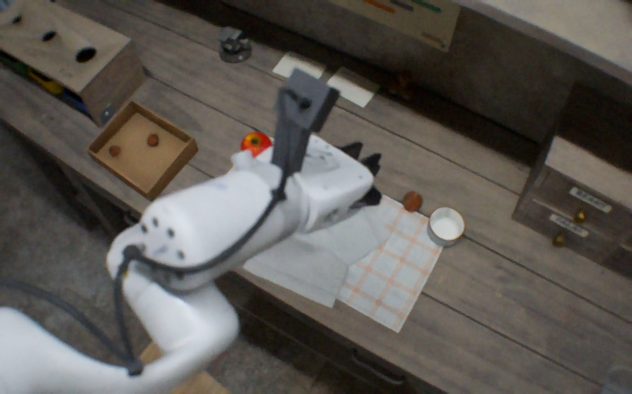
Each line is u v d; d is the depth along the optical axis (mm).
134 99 1188
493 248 1003
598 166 847
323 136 1133
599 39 629
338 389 1644
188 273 384
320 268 969
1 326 341
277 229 460
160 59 1249
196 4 1347
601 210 858
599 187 827
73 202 1740
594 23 644
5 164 2070
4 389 320
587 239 940
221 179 448
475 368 888
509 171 1091
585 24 642
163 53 1259
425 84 1201
